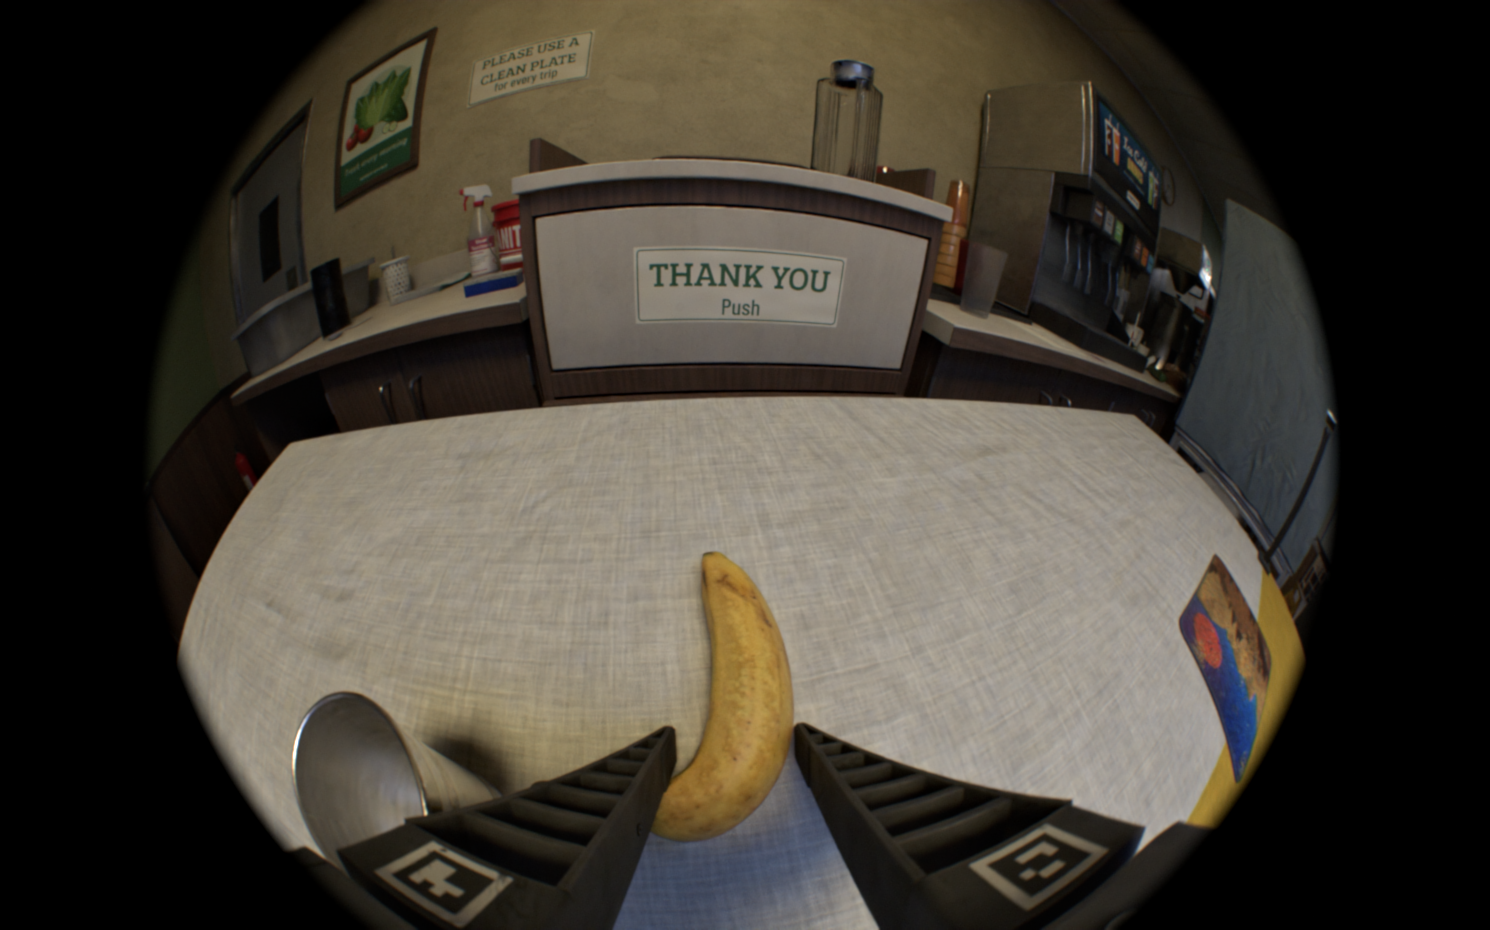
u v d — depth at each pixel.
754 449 0.335
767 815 0.111
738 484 0.294
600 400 0.529
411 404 0.545
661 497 0.276
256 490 0.187
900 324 0.538
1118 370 0.597
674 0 0.443
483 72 0.458
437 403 0.560
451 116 0.527
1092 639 0.167
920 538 0.255
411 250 0.770
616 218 0.390
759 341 0.530
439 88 0.428
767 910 0.070
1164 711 0.093
